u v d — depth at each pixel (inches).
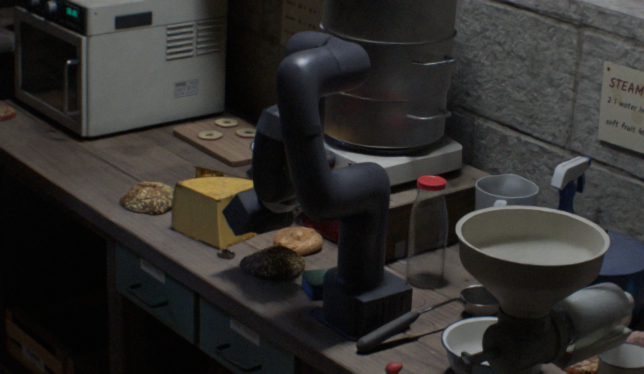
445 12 101.59
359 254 90.85
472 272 73.42
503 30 108.49
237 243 104.53
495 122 111.03
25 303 146.84
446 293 99.05
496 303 96.32
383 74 100.88
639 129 99.94
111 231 107.39
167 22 125.04
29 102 129.49
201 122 128.86
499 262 71.78
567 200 101.23
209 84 130.53
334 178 87.14
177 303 103.77
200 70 129.30
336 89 88.25
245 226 95.88
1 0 174.14
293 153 86.70
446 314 95.79
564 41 104.01
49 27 123.70
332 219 87.80
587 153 104.40
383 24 99.61
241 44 135.00
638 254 95.54
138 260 107.07
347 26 100.58
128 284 109.06
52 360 129.08
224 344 99.12
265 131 91.29
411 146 103.66
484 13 109.67
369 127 102.53
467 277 101.95
